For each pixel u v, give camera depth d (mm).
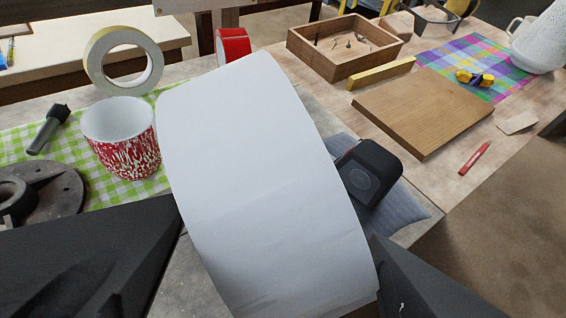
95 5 425
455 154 589
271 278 76
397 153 572
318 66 705
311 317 88
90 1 418
